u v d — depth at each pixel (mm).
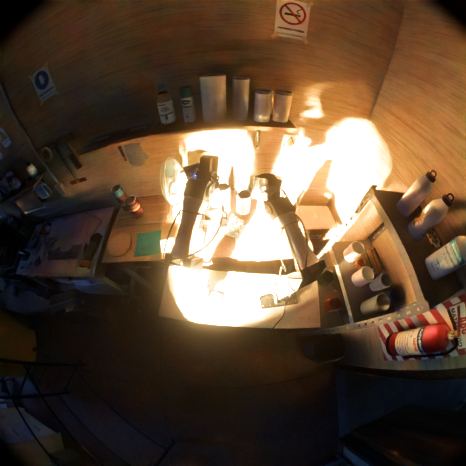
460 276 350
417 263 399
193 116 659
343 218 1230
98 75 436
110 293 1429
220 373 1289
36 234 1062
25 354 880
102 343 1325
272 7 293
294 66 547
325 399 1118
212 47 462
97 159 847
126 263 937
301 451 827
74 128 621
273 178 544
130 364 1258
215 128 665
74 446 536
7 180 575
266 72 581
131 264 1025
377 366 759
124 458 651
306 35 398
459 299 339
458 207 352
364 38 339
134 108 651
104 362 1223
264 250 977
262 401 1150
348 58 461
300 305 881
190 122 675
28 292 1459
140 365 1267
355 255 801
